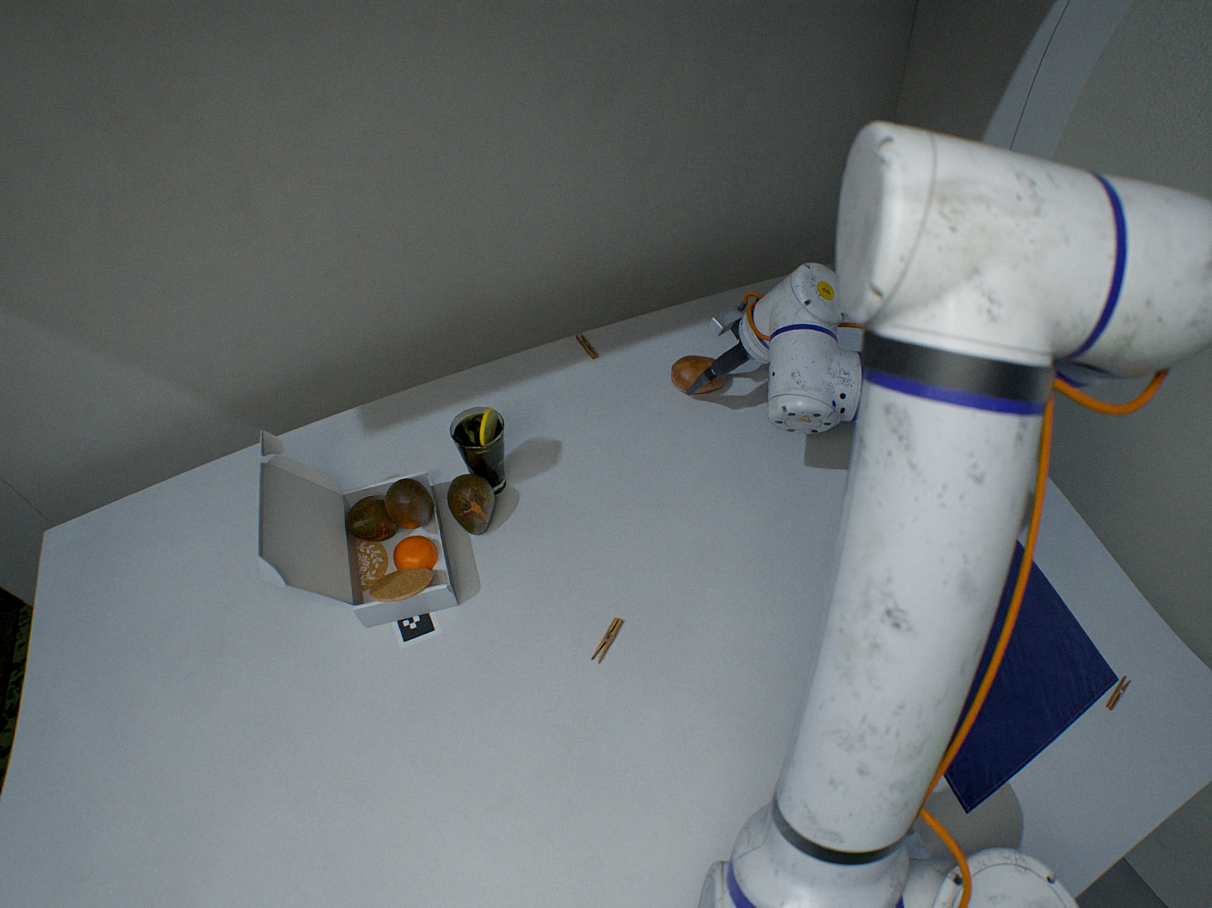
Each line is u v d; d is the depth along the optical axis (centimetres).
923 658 35.0
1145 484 106.7
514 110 105.4
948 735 38.1
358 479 112.9
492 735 85.5
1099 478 118.5
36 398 97.2
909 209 28.3
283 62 81.1
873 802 38.4
